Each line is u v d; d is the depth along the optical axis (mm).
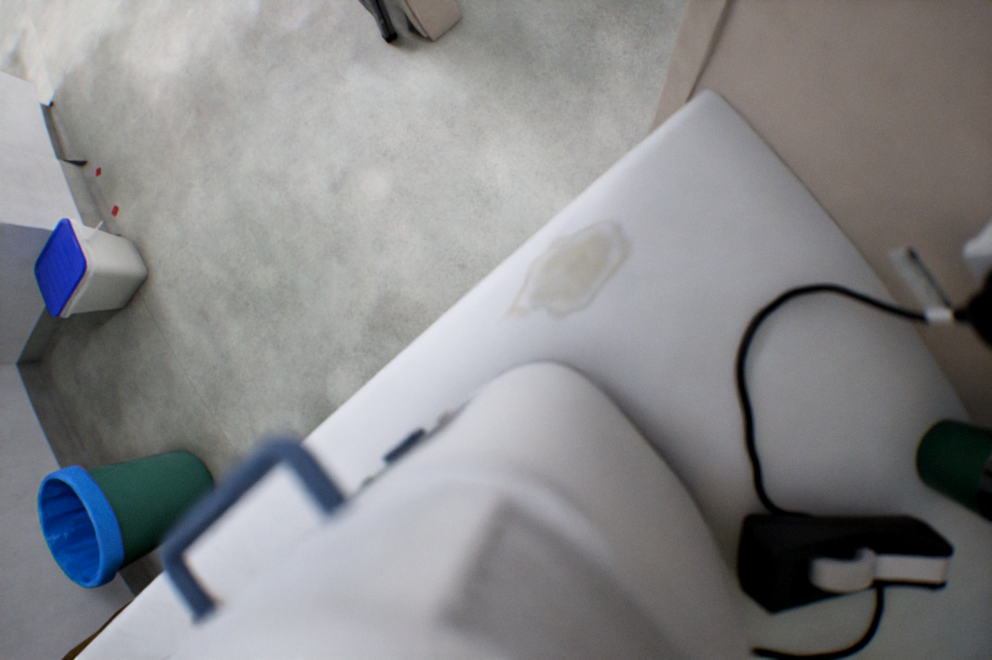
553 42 1280
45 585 1125
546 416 221
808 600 307
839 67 235
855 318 352
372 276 1372
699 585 183
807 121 300
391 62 1368
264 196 1443
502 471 130
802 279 361
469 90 1324
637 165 386
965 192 206
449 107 1334
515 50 1300
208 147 1490
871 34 195
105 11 1645
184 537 155
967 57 151
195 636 150
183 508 1312
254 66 1461
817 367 358
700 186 376
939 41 159
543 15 1286
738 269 371
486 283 413
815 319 359
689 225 378
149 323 1532
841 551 310
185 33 1530
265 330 1438
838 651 347
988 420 304
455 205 1329
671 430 380
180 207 1509
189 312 1496
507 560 100
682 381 378
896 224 286
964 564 325
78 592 1220
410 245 1352
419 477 133
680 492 307
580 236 394
